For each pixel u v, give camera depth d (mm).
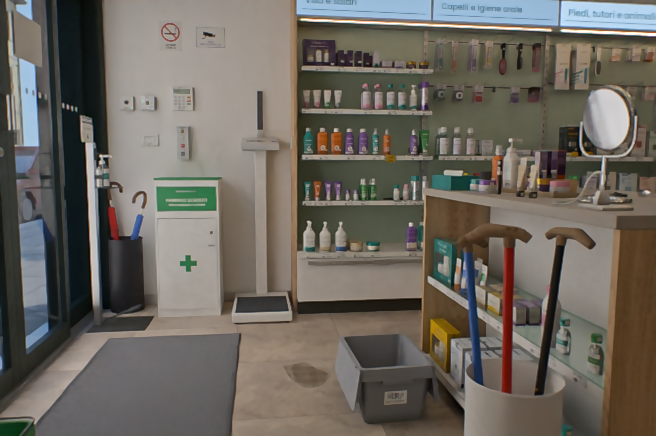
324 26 3696
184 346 2847
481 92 3808
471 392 1225
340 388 2332
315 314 3483
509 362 1135
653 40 4031
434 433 1945
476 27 3703
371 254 3455
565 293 1818
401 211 3898
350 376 2070
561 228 1263
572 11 3723
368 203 3555
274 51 3667
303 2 3463
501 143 3950
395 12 3553
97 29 3403
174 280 3379
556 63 3884
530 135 3975
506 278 1095
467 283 1309
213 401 2188
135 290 3496
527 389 1337
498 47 3869
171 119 3620
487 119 3915
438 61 3730
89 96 3439
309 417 2064
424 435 1930
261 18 3632
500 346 2058
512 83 3912
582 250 1720
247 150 3616
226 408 2126
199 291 3408
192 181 3331
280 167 3757
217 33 3600
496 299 1748
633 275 1105
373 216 3873
